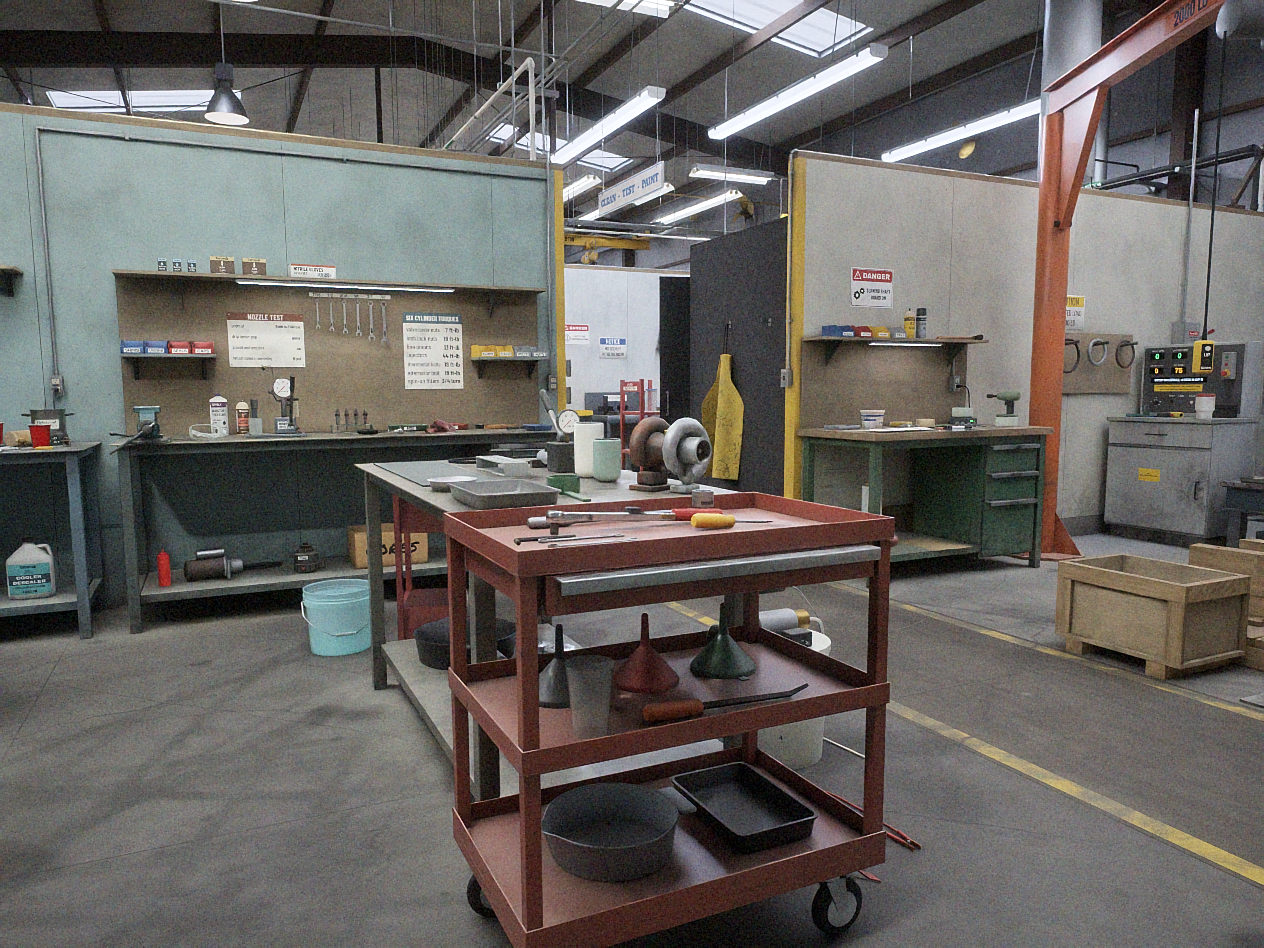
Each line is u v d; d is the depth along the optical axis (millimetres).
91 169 4526
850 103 11775
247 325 4890
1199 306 7094
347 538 5261
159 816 2393
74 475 4036
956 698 3250
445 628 3362
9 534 4531
